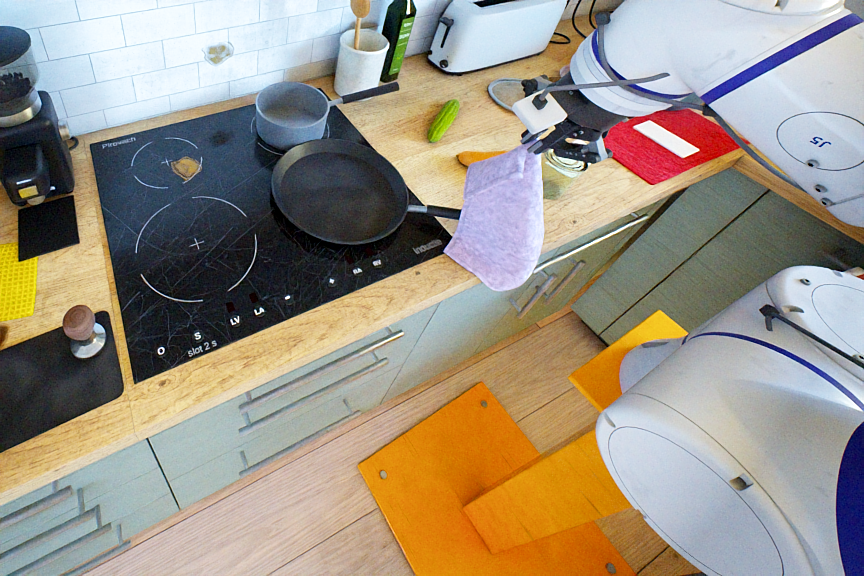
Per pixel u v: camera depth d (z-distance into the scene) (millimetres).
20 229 795
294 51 1105
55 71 886
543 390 1432
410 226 820
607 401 652
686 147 998
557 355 1517
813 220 947
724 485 380
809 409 386
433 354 1171
